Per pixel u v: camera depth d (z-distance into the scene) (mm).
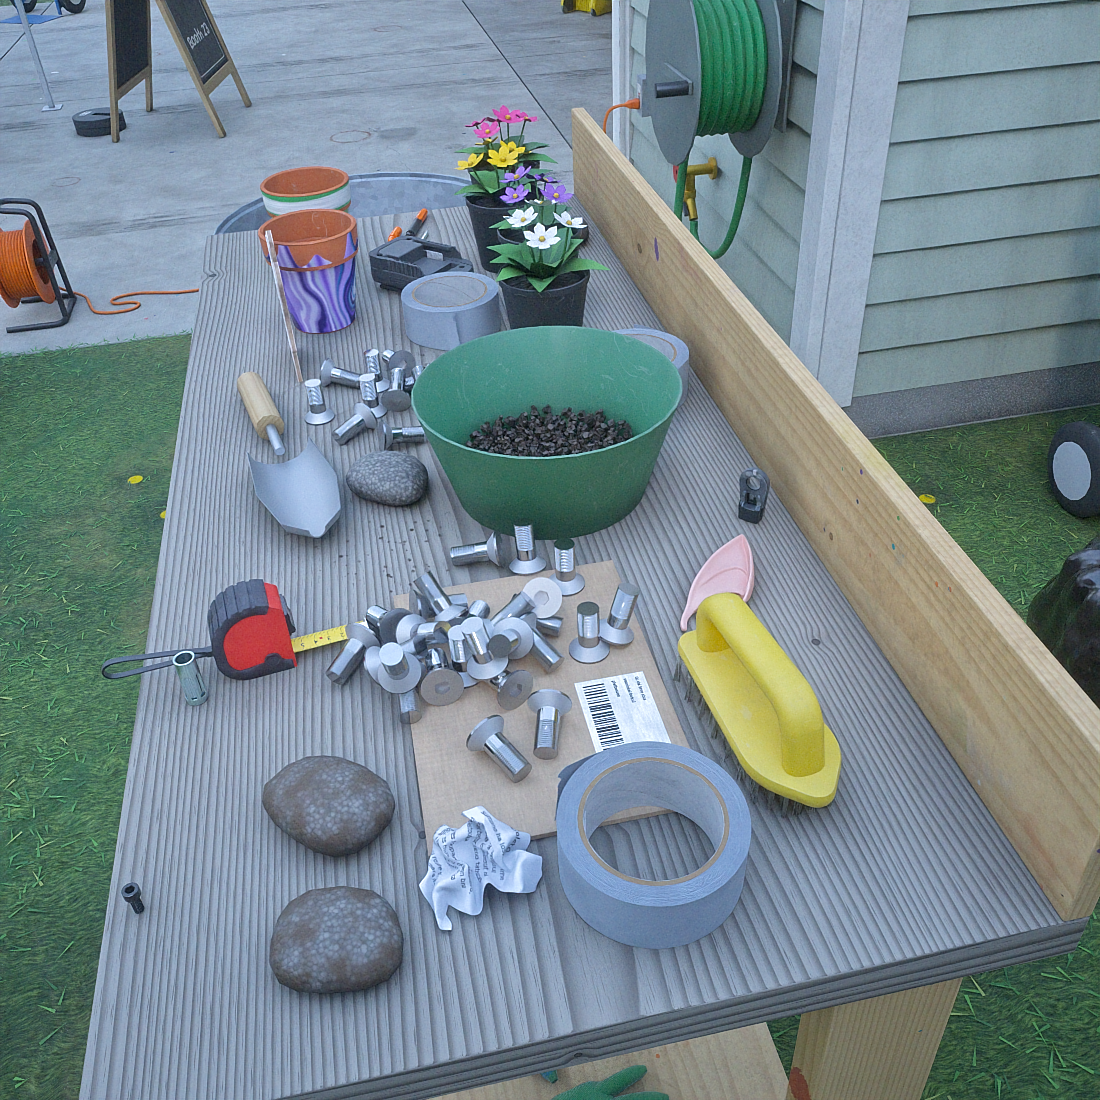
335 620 822
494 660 727
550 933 598
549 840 649
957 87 2064
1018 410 2567
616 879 572
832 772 636
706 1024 575
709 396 1072
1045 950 604
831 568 833
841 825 648
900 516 704
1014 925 590
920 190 2169
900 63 1997
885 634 755
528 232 1060
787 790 630
